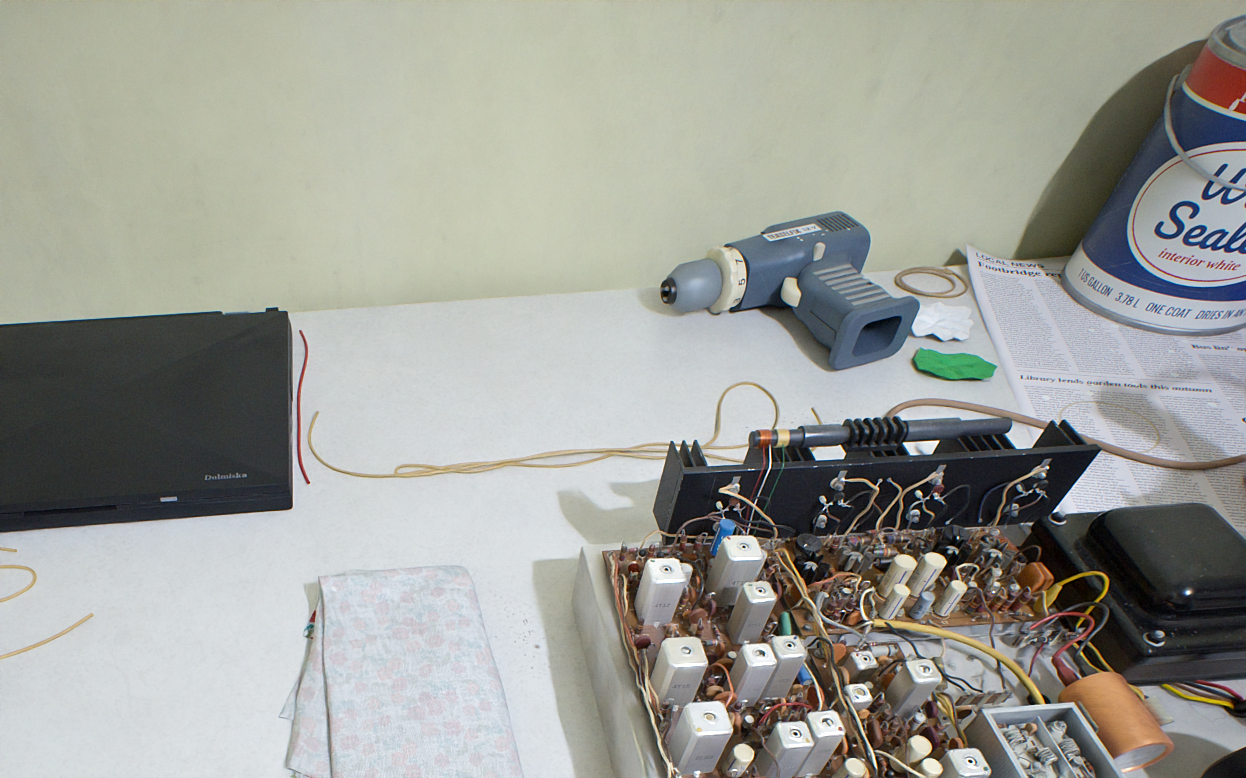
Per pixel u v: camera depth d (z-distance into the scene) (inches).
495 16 26.30
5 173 28.12
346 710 20.15
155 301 32.17
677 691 17.30
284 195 29.70
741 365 29.71
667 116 29.15
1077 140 31.62
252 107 27.45
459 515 25.04
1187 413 27.71
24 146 27.57
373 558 23.98
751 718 17.14
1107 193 33.40
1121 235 30.09
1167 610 17.53
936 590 19.76
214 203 29.63
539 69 27.57
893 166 31.46
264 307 32.90
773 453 19.71
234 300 32.52
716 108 29.14
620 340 30.74
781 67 28.40
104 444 25.53
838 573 19.58
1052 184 32.81
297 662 21.73
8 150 27.61
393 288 32.92
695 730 15.72
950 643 19.13
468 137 28.92
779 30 27.55
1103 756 15.89
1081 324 31.08
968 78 29.44
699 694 17.99
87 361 28.28
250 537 24.57
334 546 24.30
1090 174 32.70
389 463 26.54
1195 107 27.37
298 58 26.54
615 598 19.19
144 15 25.27
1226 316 29.87
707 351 30.27
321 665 21.05
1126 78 30.18
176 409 26.59
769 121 29.68
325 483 25.99
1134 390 28.54
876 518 20.92
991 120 30.63
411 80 27.38
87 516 24.54
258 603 22.99
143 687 21.30
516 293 33.69
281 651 21.95
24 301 31.55
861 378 29.18
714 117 29.35
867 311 27.57
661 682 17.30
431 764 19.31
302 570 23.73
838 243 30.28
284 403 26.75
